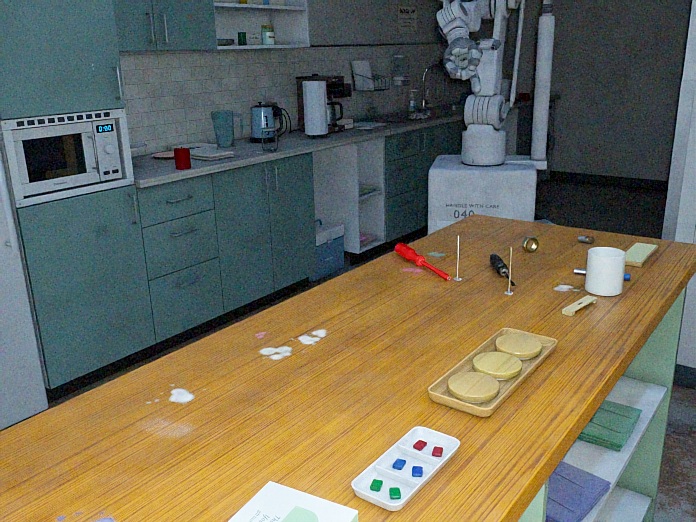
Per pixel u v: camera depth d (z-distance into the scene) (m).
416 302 1.452
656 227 5.373
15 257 2.554
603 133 6.874
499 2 2.193
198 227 3.325
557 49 6.927
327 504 0.719
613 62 6.636
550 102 6.998
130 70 3.525
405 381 1.112
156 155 3.597
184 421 1.009
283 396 1.074
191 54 3.828
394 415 1.011
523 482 0.850
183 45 3.383
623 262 1.443
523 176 2.191
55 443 0.961
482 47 1.846
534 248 1.775
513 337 1.216
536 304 1.425
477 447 0.926
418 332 1.301
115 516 0.806
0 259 2.509
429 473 0.846
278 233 3.819
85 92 2.716
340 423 0.993
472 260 1.724
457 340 1.261
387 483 0.848
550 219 5.695
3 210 2.487
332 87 4.325
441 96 6.234
